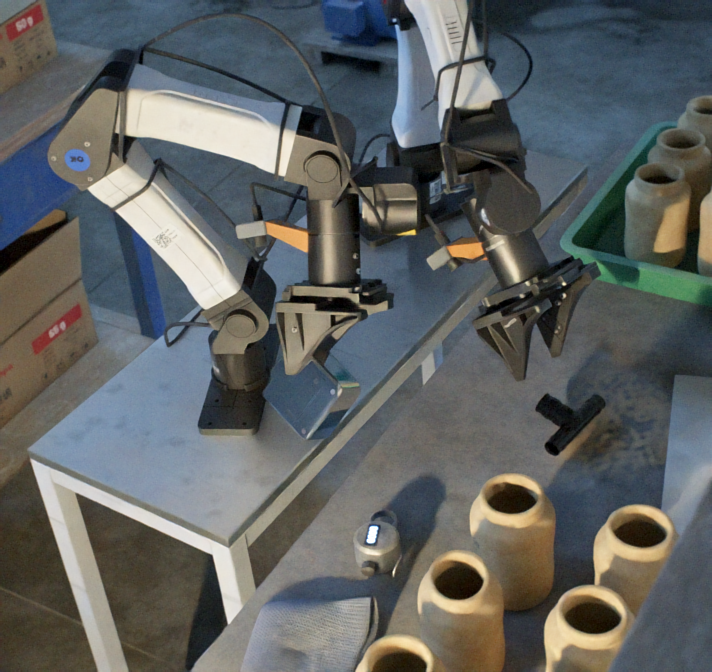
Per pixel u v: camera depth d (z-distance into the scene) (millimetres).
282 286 1767
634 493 1426
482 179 1394
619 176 1830
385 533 1368
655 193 1656
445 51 1456
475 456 1493
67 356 2712
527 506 1311
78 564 1657
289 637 1288
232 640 1319
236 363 1564
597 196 1796
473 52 1456
